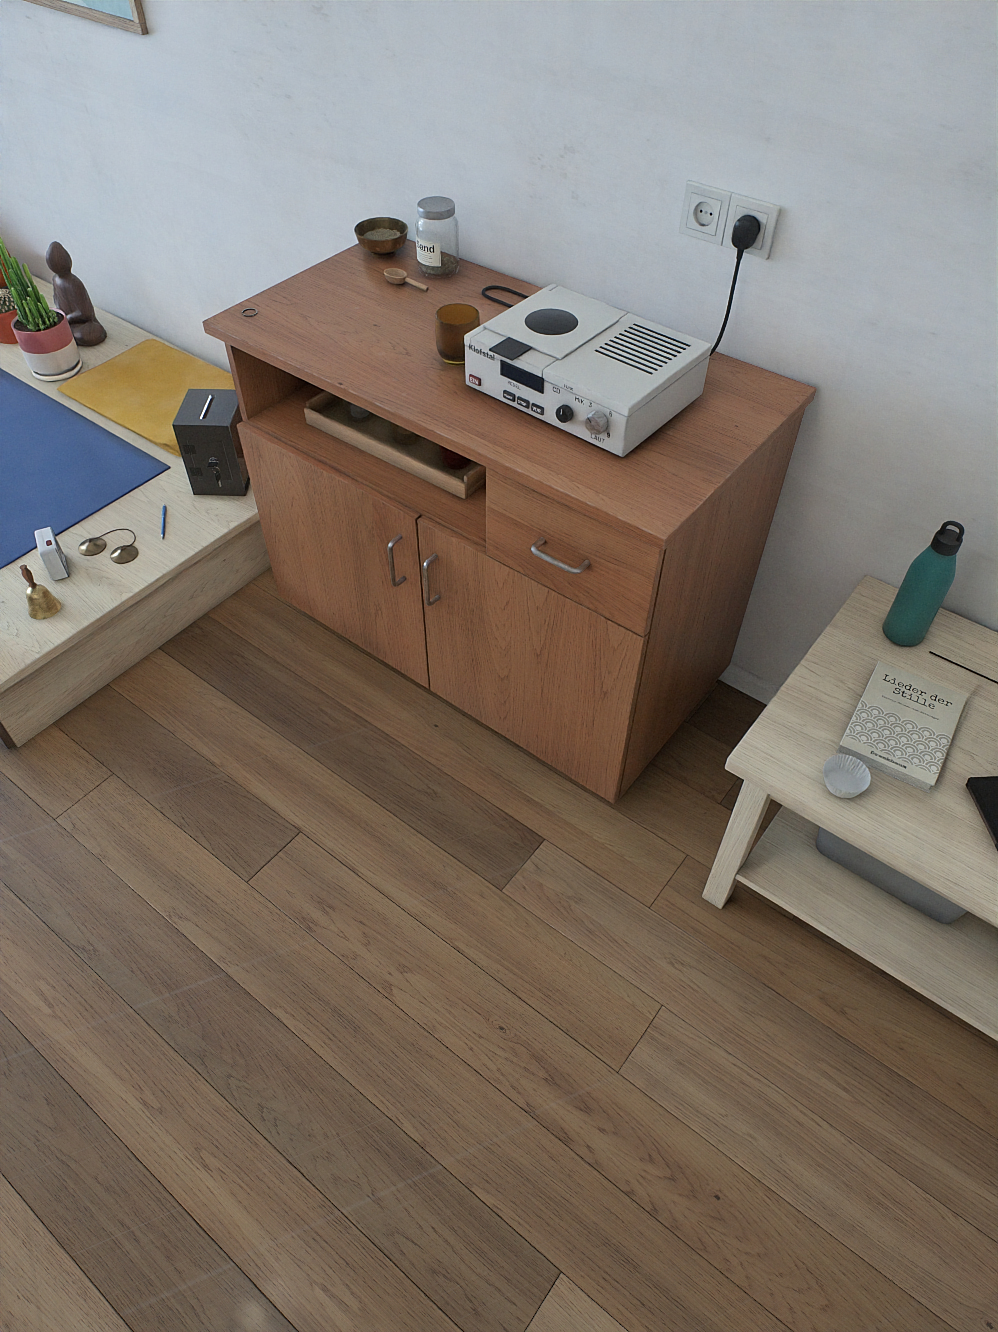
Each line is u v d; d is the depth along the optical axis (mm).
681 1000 1687
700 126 1464
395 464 1798
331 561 2006
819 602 1890
